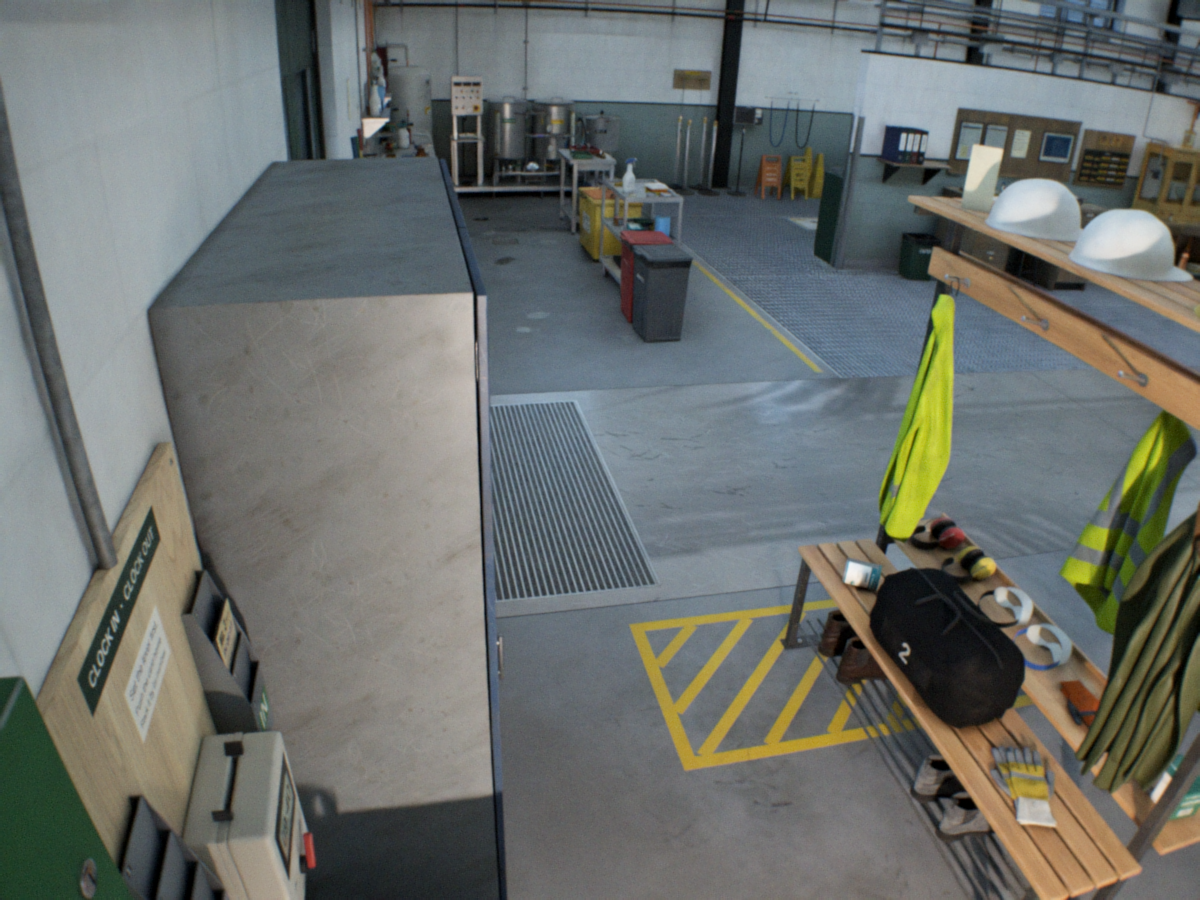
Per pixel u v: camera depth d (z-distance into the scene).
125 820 0.749
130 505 0.894
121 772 0.757
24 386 0.662
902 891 2.239
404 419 1.159
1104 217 1.769
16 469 0.639
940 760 2.366
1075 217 2.017
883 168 7.627
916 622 2.321
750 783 2.586
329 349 1.084
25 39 0.651
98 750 0.709
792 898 2.222
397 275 1.147
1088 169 8.047
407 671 1.389
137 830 0.741
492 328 6.131
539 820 2.434
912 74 7.214
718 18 10.447
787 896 2.228
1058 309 2.007
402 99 9.656
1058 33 7.378
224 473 1.138
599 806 2.489
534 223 9.188
